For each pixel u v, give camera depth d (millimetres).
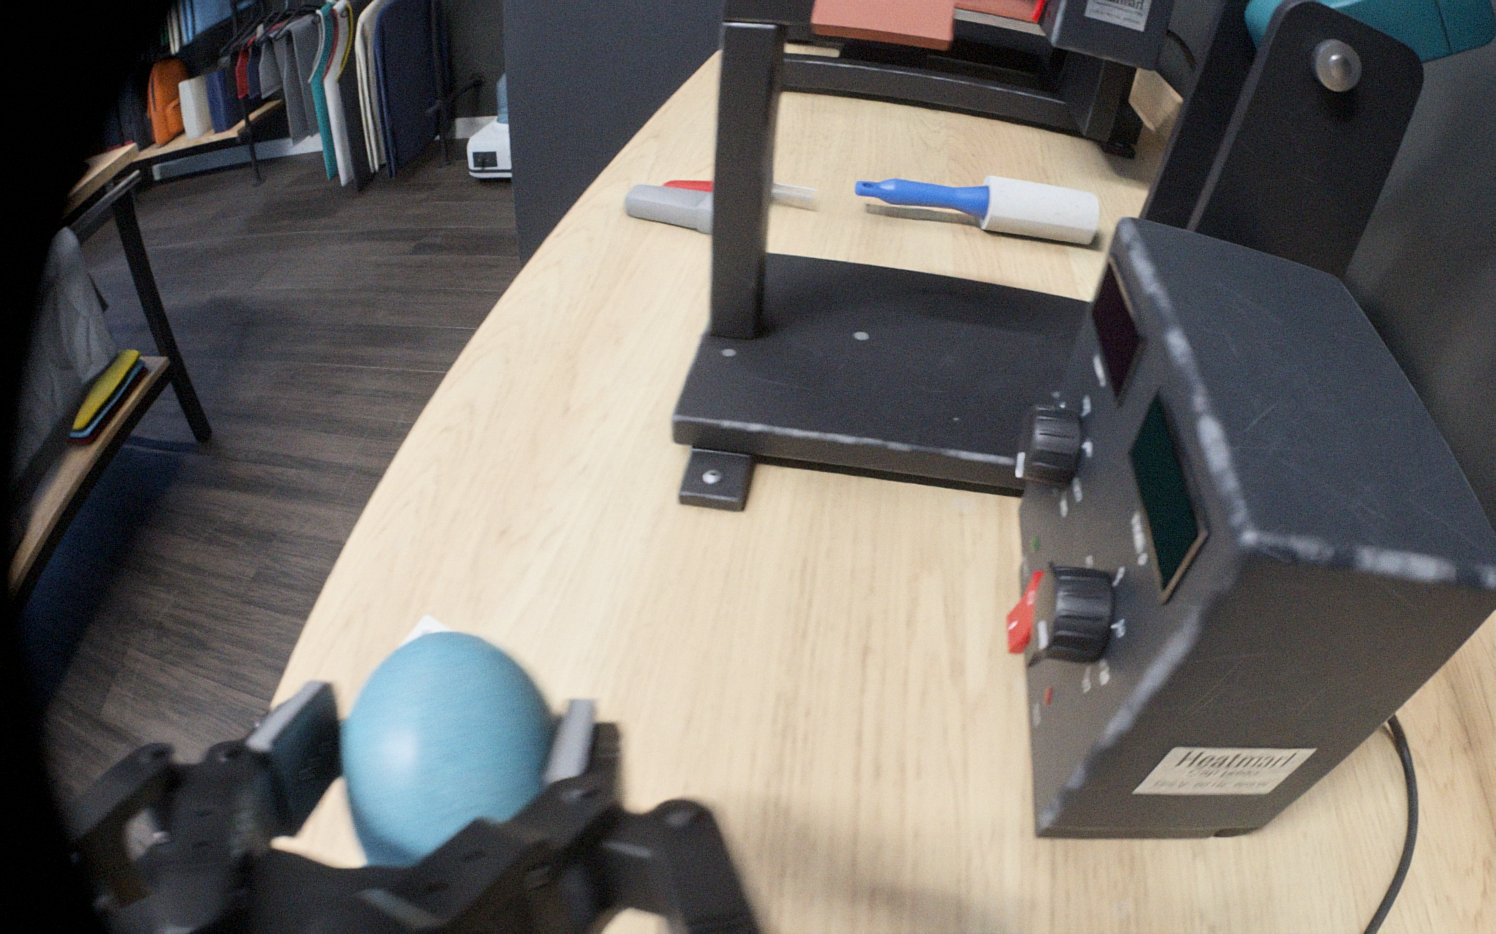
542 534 406
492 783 139
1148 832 330
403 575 371
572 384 490
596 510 423
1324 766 263
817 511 446
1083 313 574
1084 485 304
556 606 377
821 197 715
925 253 664
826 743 353
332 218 2143
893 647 393
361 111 2089
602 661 362
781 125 842
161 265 1902
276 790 114
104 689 930
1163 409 228
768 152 405
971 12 814
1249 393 216
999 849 328
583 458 447
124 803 78
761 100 374
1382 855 339
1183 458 211
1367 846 342
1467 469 471
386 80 1989
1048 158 885
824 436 442
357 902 72
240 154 2493
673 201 629
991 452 451
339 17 1800
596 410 476
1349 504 190
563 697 345
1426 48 298
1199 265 270
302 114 2120
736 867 108
